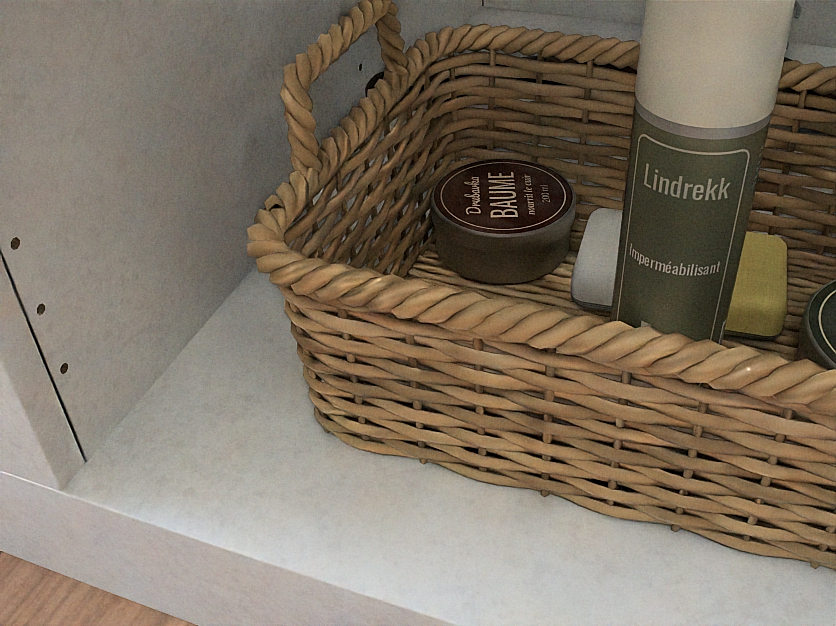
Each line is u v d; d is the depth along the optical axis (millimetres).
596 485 359
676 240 351
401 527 371
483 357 330
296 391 435
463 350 332
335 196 403
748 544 348
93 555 427
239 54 454
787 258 491
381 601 346
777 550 346
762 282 434
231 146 465
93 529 410
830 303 405
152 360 438
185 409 428
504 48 491
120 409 421
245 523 376
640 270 370
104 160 375
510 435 359
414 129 478
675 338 290
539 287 480
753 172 338
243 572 374
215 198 461
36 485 397
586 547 360
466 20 769
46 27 329
